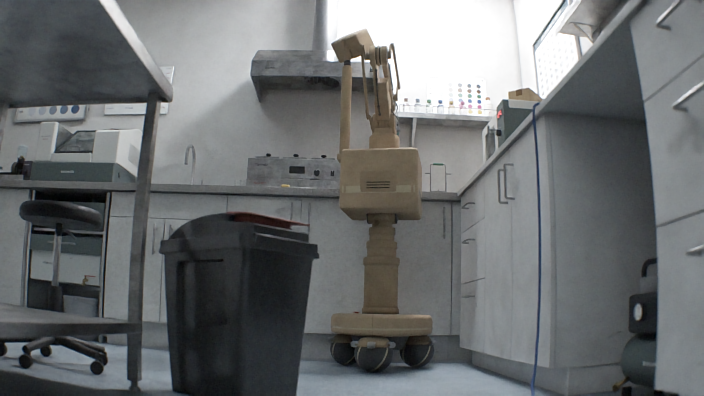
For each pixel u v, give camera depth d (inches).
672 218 36.92
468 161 145.69
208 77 148.05
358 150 103.75
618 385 53.09
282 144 144.90
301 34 151.42
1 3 38.73
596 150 66.37
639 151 66.63
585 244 63.91
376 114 109.39
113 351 96.70
